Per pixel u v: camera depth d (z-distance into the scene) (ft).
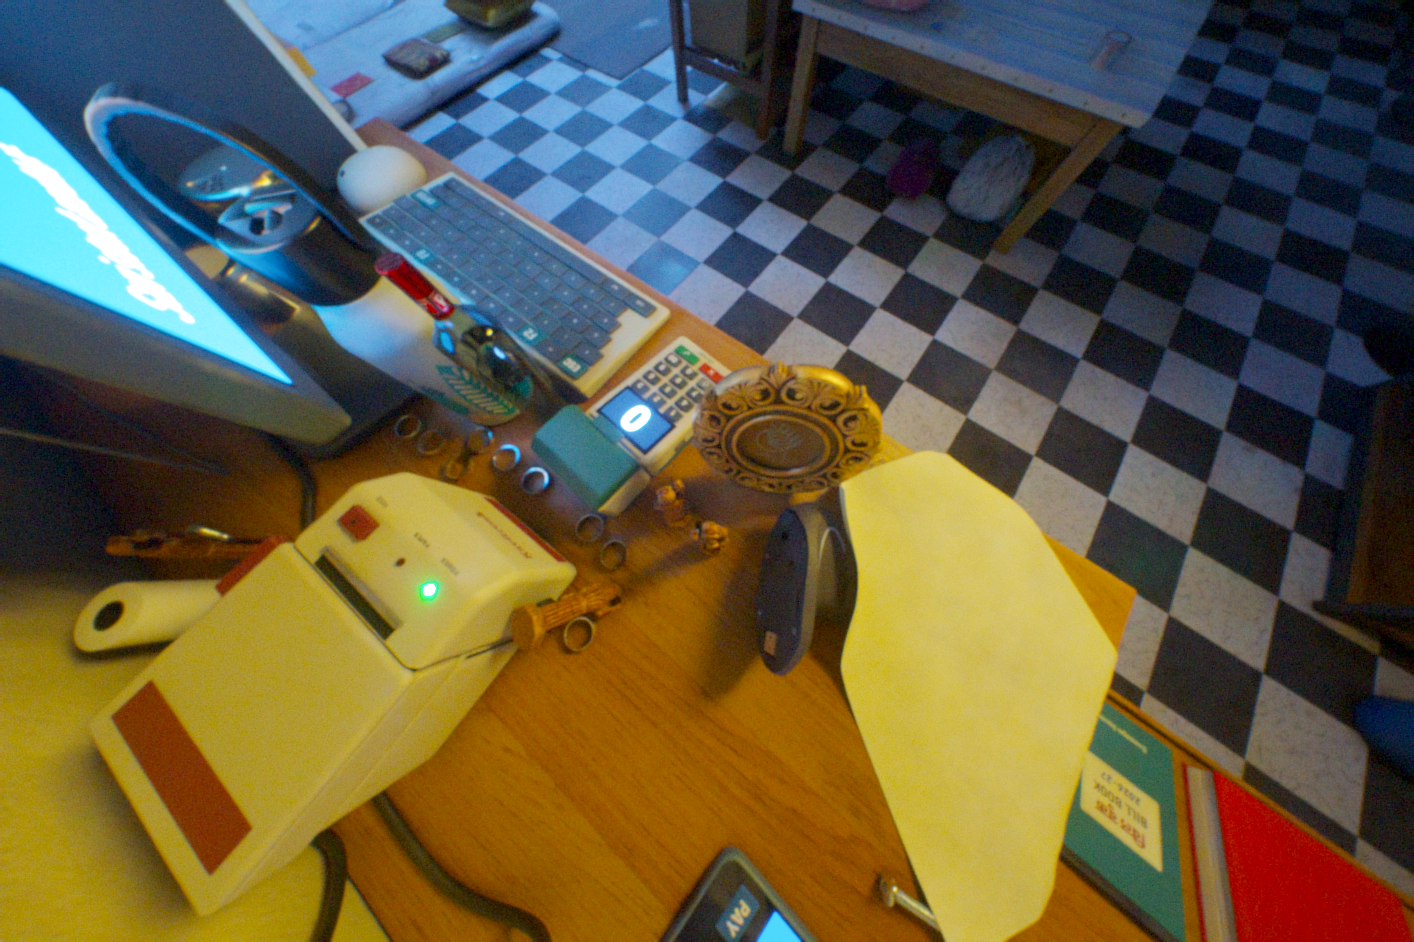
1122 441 3.488
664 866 0.647
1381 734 2.557
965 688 0.733
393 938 0.621
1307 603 2.964
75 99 0.853
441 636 0.492
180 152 0.999
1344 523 3.095
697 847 0.655
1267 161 4.869
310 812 0.445
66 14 0.796
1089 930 1.114
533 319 0.999
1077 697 0.720
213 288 0.605
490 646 0.641
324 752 0.439
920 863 0.638
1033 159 4.142
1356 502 3.111
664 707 0.732
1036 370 3.782
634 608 0.798
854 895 0.629
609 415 0.836
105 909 0.480
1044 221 4.541
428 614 0.498
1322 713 2.700
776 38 4.203
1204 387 3.679
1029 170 4.066
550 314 1.022
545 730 0.722
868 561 0.823
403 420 0.954
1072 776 0.679
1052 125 3.350
